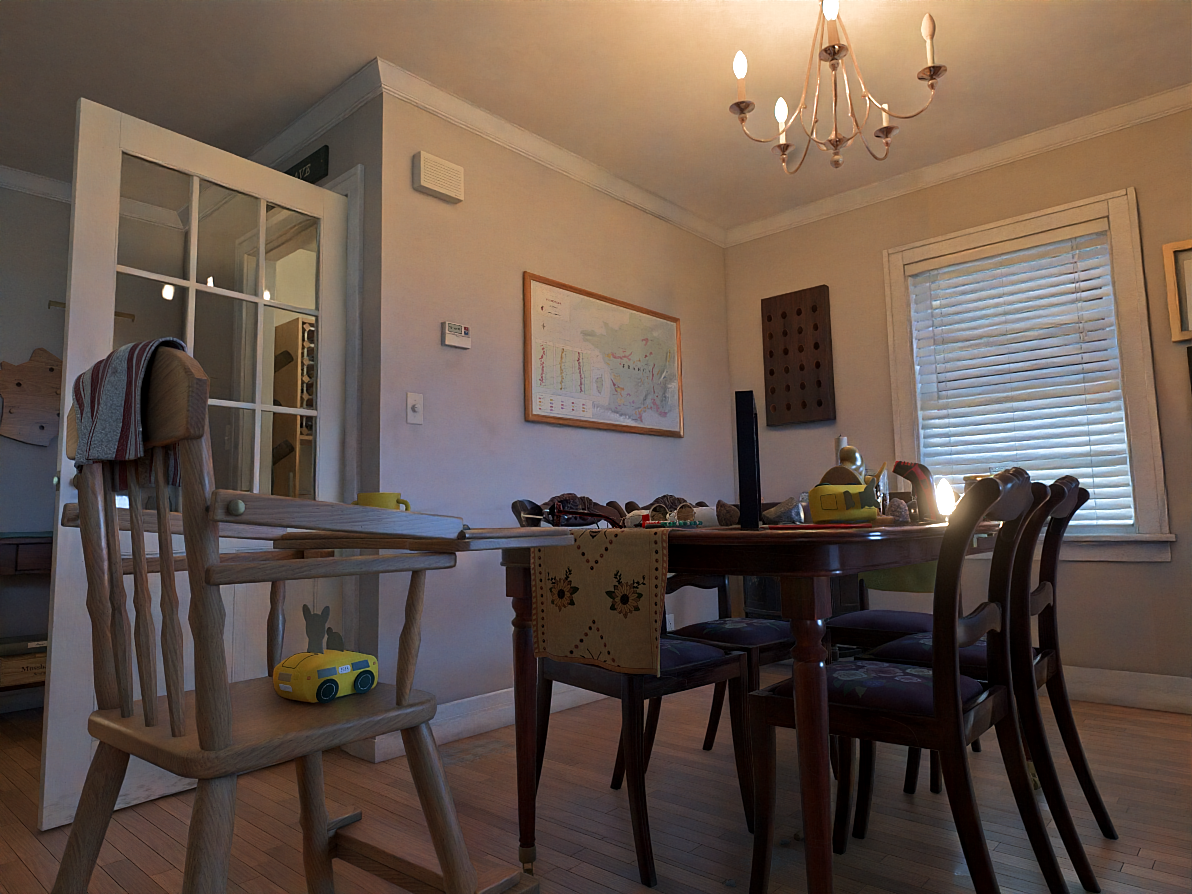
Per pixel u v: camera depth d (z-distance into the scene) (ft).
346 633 8.810
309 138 10.259
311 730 2.642
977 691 4.899
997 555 5.081
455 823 3.040
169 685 2.558
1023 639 5.436
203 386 2.394
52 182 11.762
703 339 13.860
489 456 9.861
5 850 6.148
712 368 13.999
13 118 10.005
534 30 8.439
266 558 3.571
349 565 2.738
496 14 8.159
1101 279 10.568
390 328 8.914
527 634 5.510
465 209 9.926
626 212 12.482
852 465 4.870
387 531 2.739
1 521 11.080
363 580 8.725
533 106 9.983
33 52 8.638
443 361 9.445
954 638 4.191
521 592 5.501
